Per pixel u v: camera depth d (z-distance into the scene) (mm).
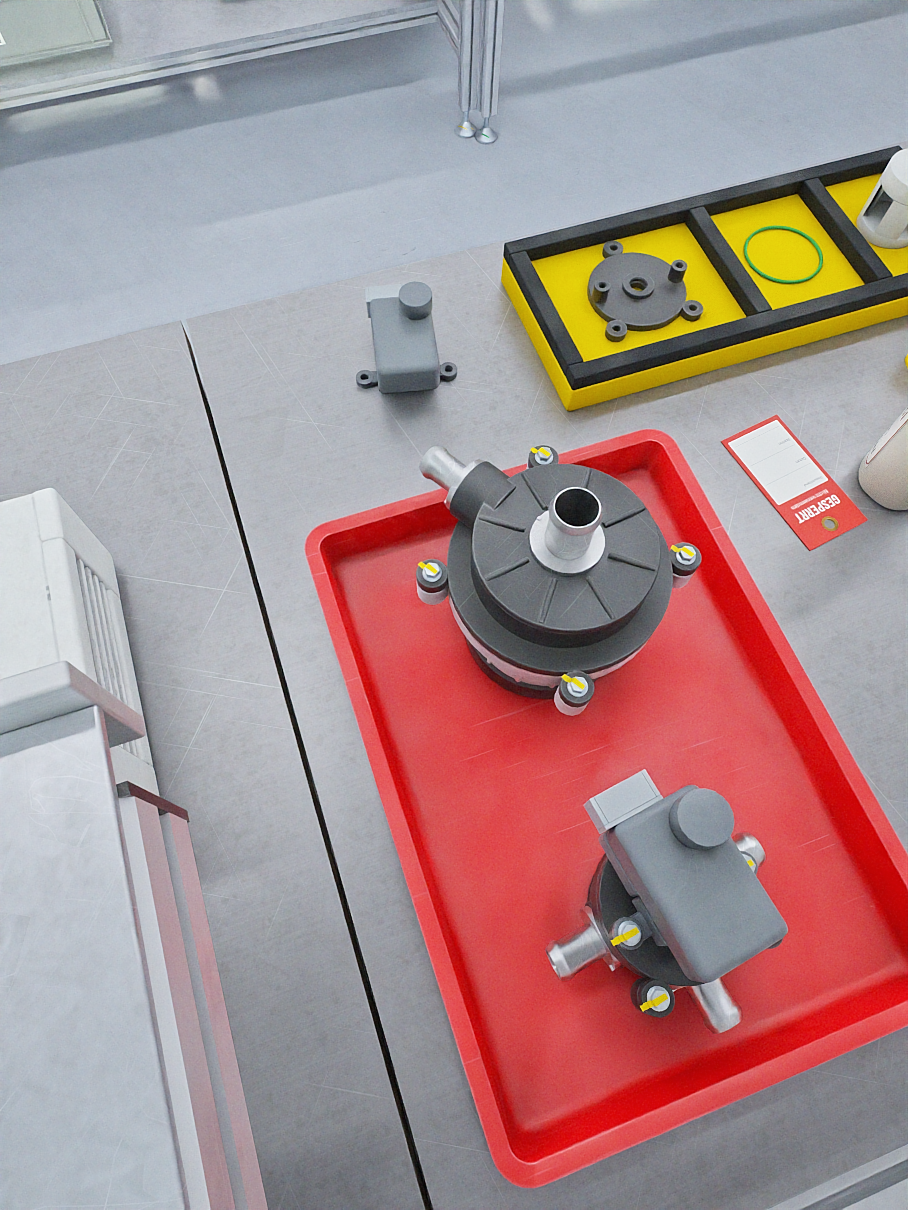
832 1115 420
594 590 405
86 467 581
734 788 488
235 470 582
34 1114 129
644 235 650
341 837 475
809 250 645
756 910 338
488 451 591
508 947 449
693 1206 403
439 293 656
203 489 575
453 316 645
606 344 602
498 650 421
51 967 138
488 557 414
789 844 474
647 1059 427
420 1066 427
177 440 592
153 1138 128
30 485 574
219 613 534
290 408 605
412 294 578
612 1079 423
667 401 612
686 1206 402
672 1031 433
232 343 631
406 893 463
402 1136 413
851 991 440
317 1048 429
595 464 557
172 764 492
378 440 594
